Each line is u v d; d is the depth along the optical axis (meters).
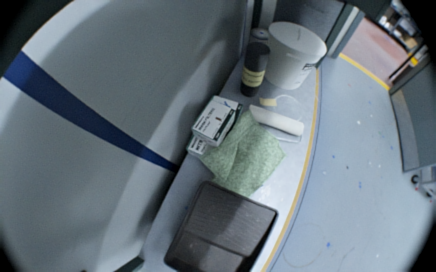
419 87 0.437
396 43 1.521
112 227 0.362
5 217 0.060
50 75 0.110
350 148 0.760
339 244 0.565
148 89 0.328
